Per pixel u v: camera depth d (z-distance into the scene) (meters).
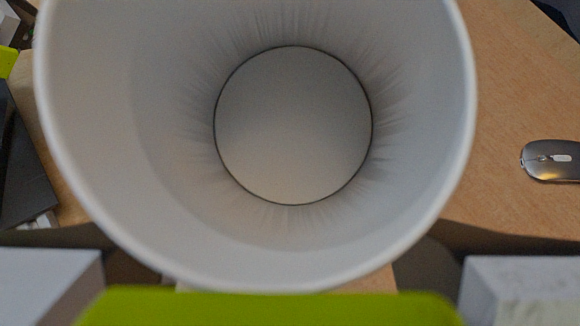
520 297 0.053
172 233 0.056
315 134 0.164
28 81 0.480
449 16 0.069
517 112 0.540
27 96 0.471
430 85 0.096
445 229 0.087
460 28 0.068
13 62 0.269
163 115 0.100
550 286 0.056
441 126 0.085
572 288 0.055
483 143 0.511
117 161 0.057
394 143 0.127
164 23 0.083
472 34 0.598
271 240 0.094
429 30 0.084
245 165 0.165
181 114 0.117
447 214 0.460
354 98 0.164
